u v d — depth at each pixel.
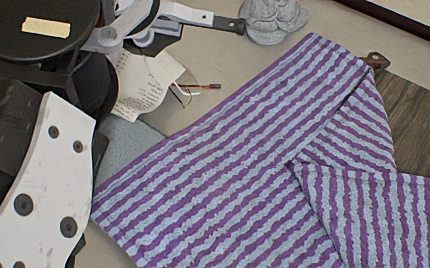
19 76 0.307
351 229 0.502
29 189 0.285
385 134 0.576
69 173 0.303
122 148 0.564
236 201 0.540
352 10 0.689
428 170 0.565
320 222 0.529
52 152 0.298
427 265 0.500
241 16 0.660
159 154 0.556
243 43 0.658
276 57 0.647
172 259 0.507
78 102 0.325
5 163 0.285
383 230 0.507
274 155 0.570
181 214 0.524
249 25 0.659
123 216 0.519
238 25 0.486
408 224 0.513
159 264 0.504
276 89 0.616
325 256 0.510
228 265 0.505
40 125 0.296
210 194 0.539
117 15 0.436
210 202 0.535
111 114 0.589
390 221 0.513
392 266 0.489
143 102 0.604
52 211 0.292
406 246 0.502
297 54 0.643
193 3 0.693
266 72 0.629
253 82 0.621
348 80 0.621
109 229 0.513
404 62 0.644
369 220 0.511
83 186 0.307
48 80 0.306
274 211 0.534
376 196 0.528
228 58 0.645
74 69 0.332
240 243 0.516
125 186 0.537
